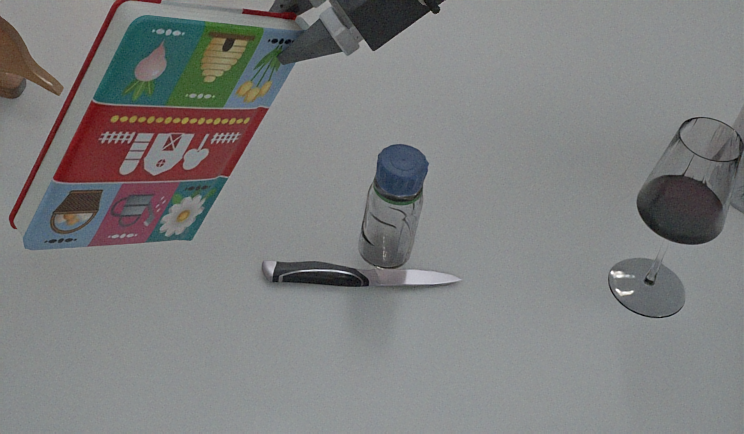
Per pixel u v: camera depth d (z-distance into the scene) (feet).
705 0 5.836
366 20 2.786
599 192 4.810
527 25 5.551
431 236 4.550
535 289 4.413
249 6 5.444
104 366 3.987
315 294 4.293
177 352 4.056
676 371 4.209
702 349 4.291
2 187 4.510
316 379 4.034
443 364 4.130
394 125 4.972
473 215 4.650
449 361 4.142
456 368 4.124
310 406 3.955
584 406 4.064
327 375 4.050
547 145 4.979
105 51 2.606
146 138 2.794
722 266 4.589
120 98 2.648
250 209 4.556
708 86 5.363
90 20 5.261
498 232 4.599
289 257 4.405
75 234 2.881
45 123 4.776
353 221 4.565
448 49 5.366
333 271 4.315
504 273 4.454
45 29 5.187
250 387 3.985
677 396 4.132
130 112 2.699
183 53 2.669
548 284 4.437
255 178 4.675
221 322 4.163
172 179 2.961
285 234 4.483
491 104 5.128
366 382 4.045
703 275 4.546
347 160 4.797
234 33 2.730
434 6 2.729
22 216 2.821
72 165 2.709
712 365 4.244
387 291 4.336
